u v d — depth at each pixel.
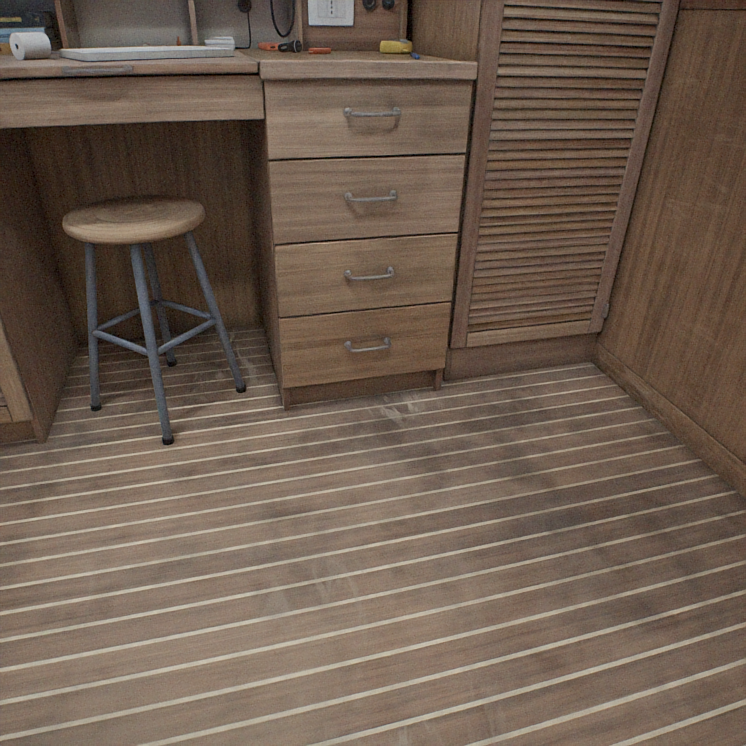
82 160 1.507
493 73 1.206
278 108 1.098
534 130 1.303
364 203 1.239
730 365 1.237
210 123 1.544
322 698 0.853
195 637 0.933
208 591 1.011
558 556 1.093
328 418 1.458
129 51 1.058
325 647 0.925
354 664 0.901
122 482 1.242
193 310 1.460
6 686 0.850
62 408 1.470
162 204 1.302
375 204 1.247
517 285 1.504
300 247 1.253
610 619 0.976
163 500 1.199
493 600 1.007
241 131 1.575
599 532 1.146
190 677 0.875
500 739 0.806
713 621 0.973
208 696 0.851
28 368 1.294
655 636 0.948
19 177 1.376
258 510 1.182
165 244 1.678
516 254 1.454
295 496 1.219
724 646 0.932
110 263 1.664
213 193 1.640
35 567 1.042
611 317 1.614
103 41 1.481
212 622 0.958
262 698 0.851
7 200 1.277
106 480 1.246
